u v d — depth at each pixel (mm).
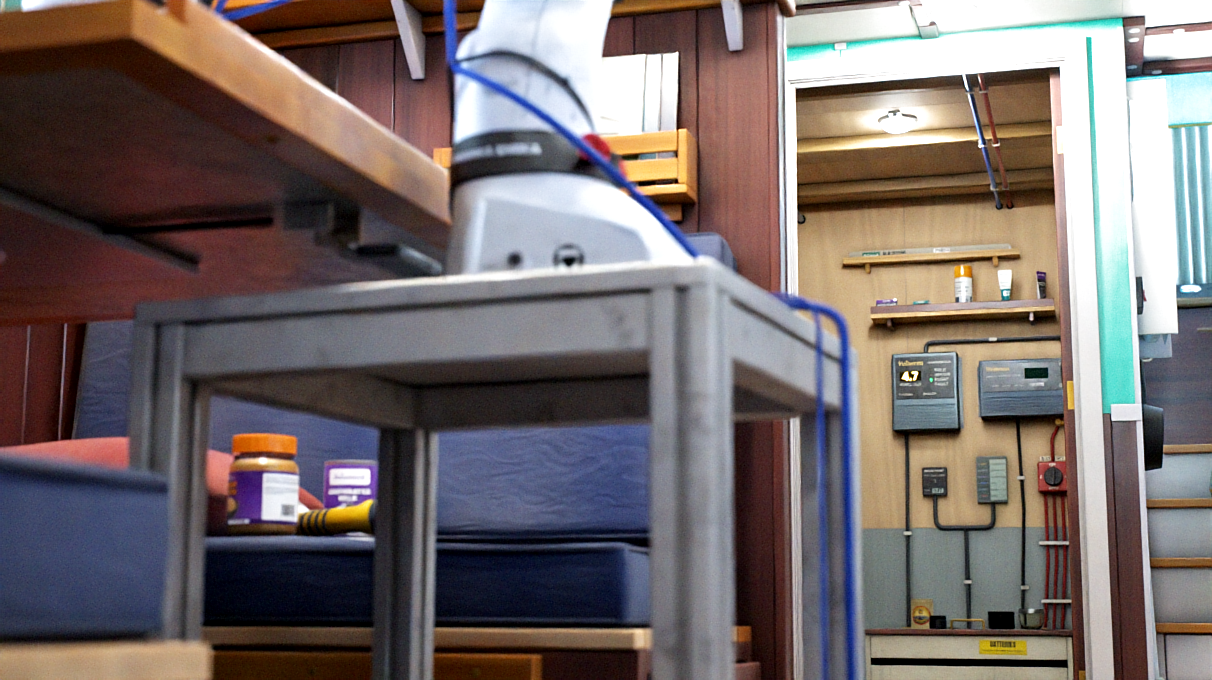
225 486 1998
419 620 1459
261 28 2488
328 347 1116
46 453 1941
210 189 1275
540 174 1237
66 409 2398
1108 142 4501
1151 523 5275
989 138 5542
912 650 5859
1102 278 4450
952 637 5828
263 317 1143
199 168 1215
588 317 1050
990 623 5907
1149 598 4291
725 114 2292
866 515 6373
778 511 2184
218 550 1792
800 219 6579
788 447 2244
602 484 2119
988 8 4478
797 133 5651
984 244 6408
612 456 2124
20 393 2297
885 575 6318
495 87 1212
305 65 2487
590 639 1650
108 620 801
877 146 5643
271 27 2484
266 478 1893
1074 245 4472
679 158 2229
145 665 795
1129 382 4390
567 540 2142
